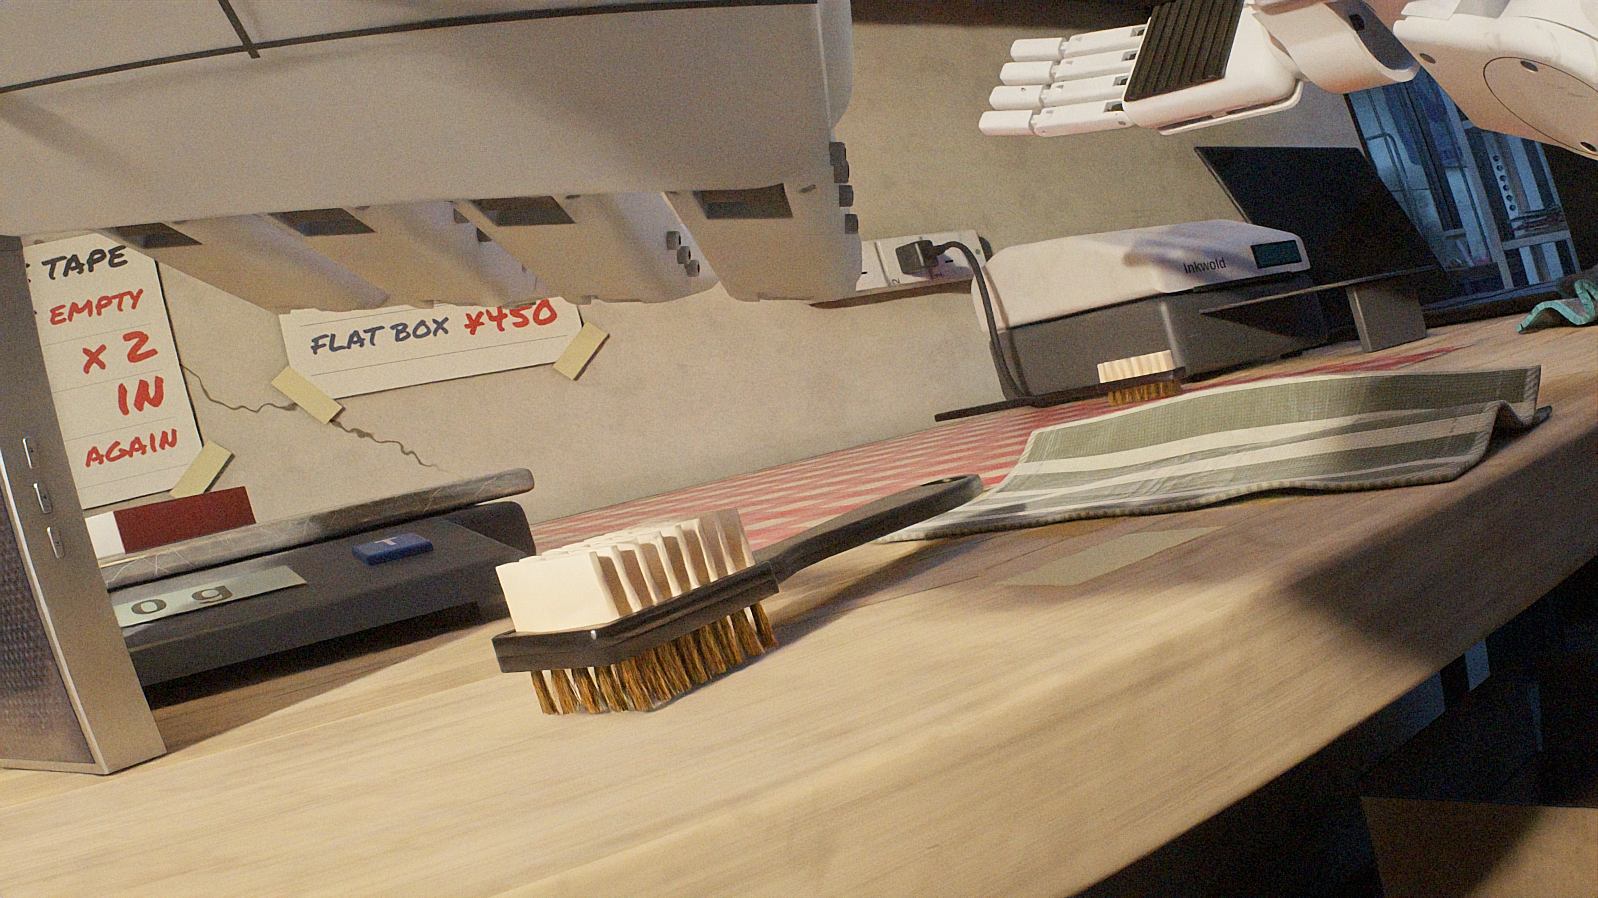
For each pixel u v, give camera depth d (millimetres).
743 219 117
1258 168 1129
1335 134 1482
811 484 660
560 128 87
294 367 785
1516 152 6284
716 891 142
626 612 209
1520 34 363
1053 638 199
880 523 289
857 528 282
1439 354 634
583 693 209
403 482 822
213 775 212
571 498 887
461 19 75
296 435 785
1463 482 249
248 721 266
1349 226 1172
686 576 223
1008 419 909
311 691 295
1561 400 340
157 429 730
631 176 92
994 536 332
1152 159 1269
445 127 86
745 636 232
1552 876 769
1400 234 1231
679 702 209
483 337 860
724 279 142
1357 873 1257
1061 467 410
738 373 972
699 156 90
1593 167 2045
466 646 325
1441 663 232
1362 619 217
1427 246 1256
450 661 304
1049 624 210
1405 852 869
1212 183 1320
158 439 730
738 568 239
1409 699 1436
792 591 310
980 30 1158
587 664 199
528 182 93
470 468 849
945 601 253
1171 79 544
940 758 162
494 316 866
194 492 739
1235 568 220
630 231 126
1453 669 1356
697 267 156
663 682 209
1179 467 341
